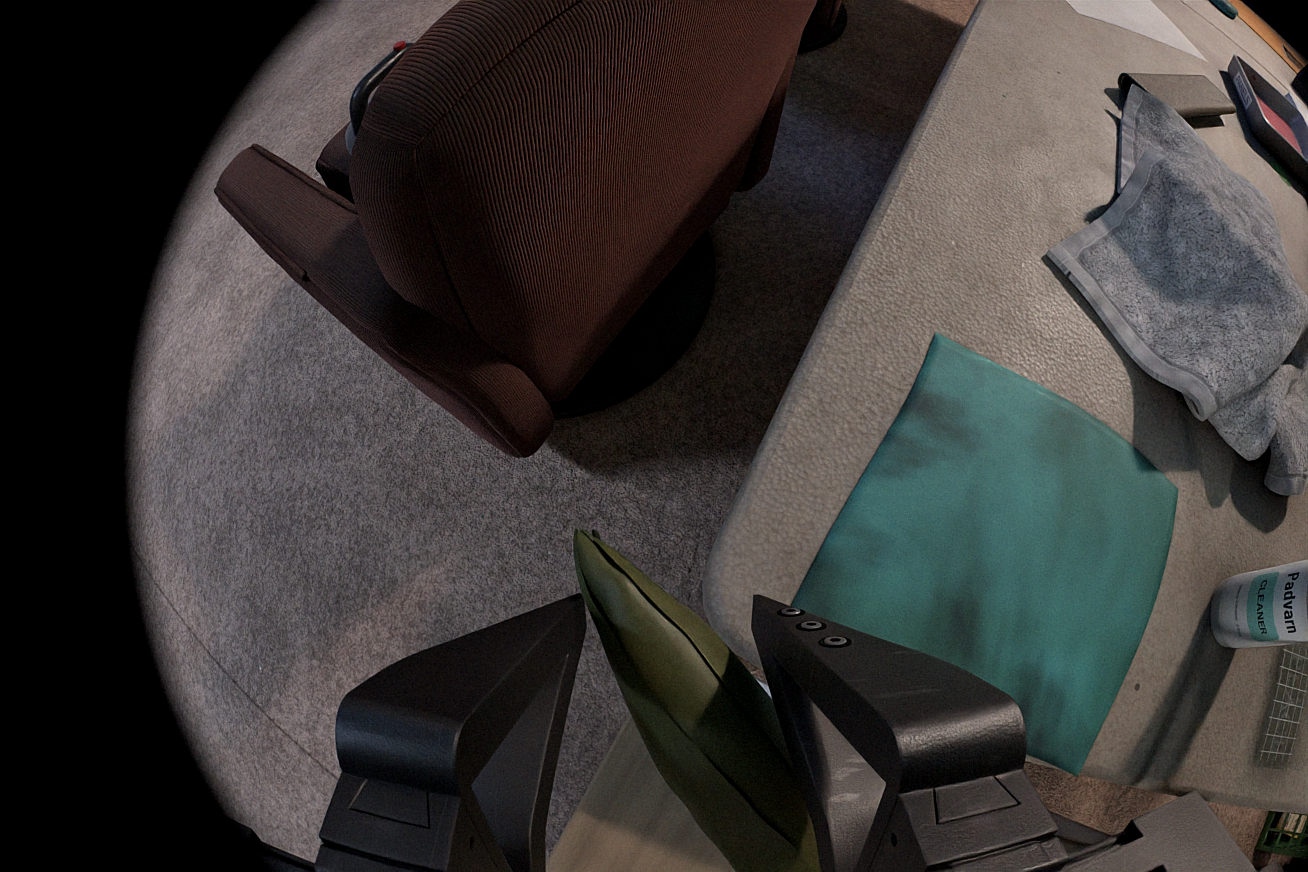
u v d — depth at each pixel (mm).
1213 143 334
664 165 519
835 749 107
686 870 238
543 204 382
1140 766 201
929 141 267
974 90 287
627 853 237
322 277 377
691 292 1015
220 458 814
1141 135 300
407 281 352
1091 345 248
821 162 1168
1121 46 352
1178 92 312
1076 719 202
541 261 445
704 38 375
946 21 1429
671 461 961
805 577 203
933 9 1442
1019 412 231
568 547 902
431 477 893
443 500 887
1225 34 467
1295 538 244
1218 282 239
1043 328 245
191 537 757
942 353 233
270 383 875
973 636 205
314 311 927
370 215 275
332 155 565
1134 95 296
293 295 927
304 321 918
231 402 846
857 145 1197
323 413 883
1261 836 903
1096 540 222
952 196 258
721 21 374
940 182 259
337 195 422
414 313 393
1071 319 250
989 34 312
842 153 1184
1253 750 209
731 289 1055
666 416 979
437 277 363
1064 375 241
